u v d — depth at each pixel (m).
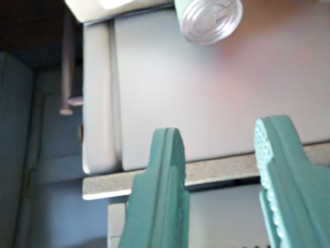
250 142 0.243
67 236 1.322
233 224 0.272
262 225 0.266
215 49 0.293
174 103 0.274
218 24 0.240
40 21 1.312
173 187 0.066
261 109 0.254
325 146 0.230
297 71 0.264
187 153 0.249
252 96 0.262
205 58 0.290
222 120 0.257
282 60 0.272
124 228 0.060
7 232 1.294
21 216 1.392
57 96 1.693
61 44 1.519
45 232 1.351
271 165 0.062
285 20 0.292
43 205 1.412
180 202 0.079
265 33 0.289
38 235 1.351
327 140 0.234
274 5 0.303
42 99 1.694
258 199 0.277
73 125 1.582
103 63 0.315
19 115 1.524
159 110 0.274
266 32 0.290
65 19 0.398
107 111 0.287
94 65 0.314
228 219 0.274
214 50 0.292
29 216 1.384
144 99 0.282
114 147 0.277
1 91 1.415
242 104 0.260
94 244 1.283
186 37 0.252
